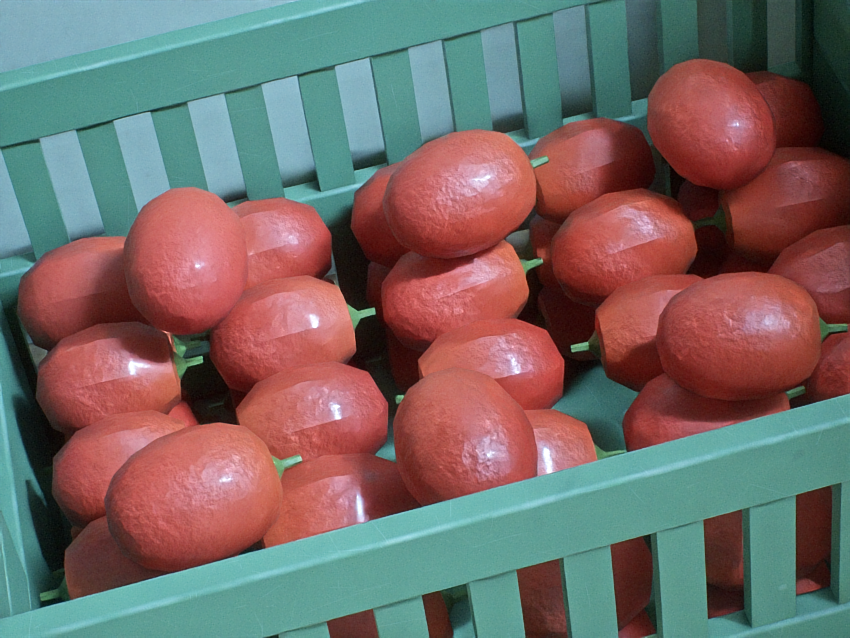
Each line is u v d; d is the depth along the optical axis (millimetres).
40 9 975
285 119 1043
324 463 803
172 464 745
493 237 855
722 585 778
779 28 1067
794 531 723
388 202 854
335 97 921
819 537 767
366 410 832
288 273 906
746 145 852
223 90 902
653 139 880
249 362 865
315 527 785
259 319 866
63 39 988
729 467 691
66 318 896
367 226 914
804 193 881
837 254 848
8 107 883
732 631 753
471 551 688
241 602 678
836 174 887
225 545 749
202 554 748
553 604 755
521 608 716
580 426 811
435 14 902
